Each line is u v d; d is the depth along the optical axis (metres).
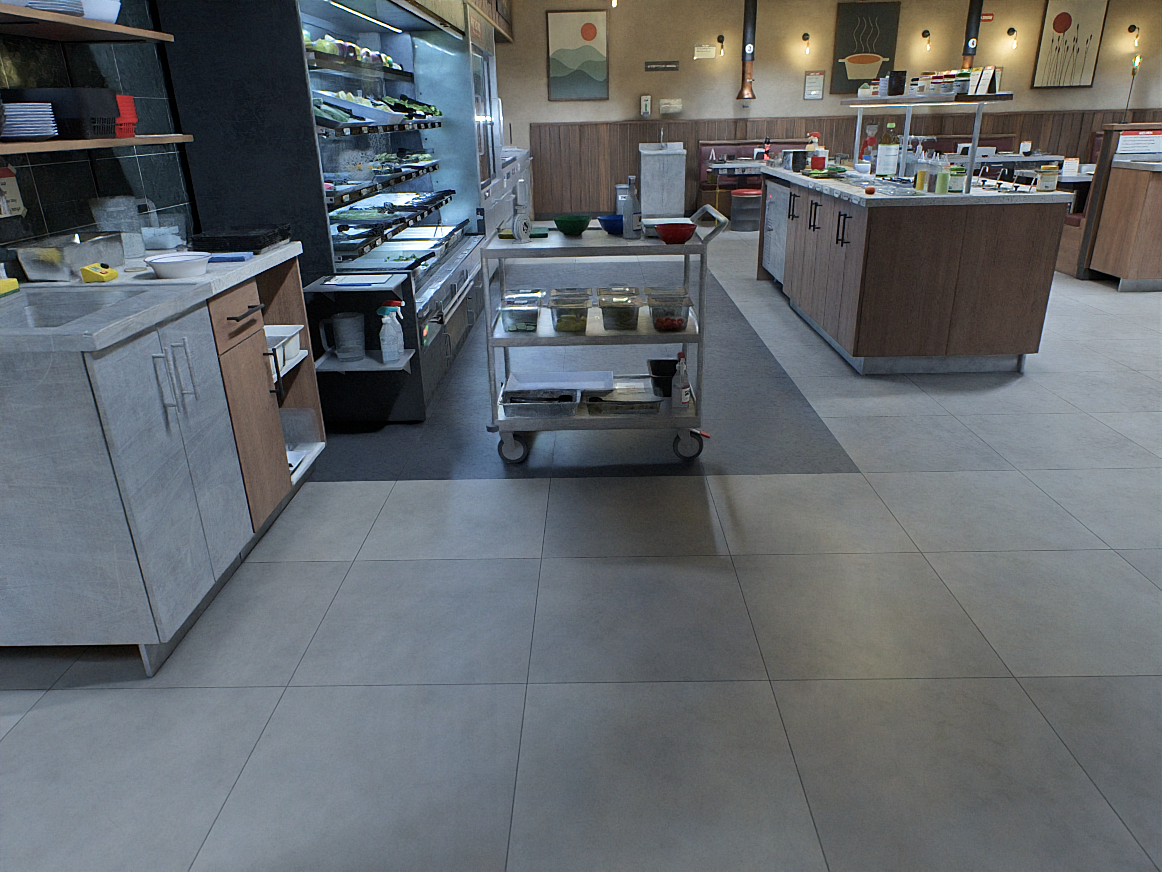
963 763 1.700
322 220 3.308
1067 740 1.755
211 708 1.912
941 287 3.998
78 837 1.574
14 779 1.717
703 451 3.289
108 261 2.407
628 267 7.243
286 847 1.541
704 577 2.401
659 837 1.544
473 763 1.731
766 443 3.353
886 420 3.569
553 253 2.862
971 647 2.063
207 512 2.202
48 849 1.549
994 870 1.461
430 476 3.120
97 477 1.816
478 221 5.699
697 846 1.523
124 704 1.932
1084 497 2.831
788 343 4.776
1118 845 1.504
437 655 2.081
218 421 2.275
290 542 2.656
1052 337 4.770
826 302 4.587
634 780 1.677
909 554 2.498
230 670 2.043
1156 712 1.829
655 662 2.035
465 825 1.580
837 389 3.976
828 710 1.859
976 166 9.096
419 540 2.649
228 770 1.728
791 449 3.288
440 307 3.988
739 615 2.216
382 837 1.558
